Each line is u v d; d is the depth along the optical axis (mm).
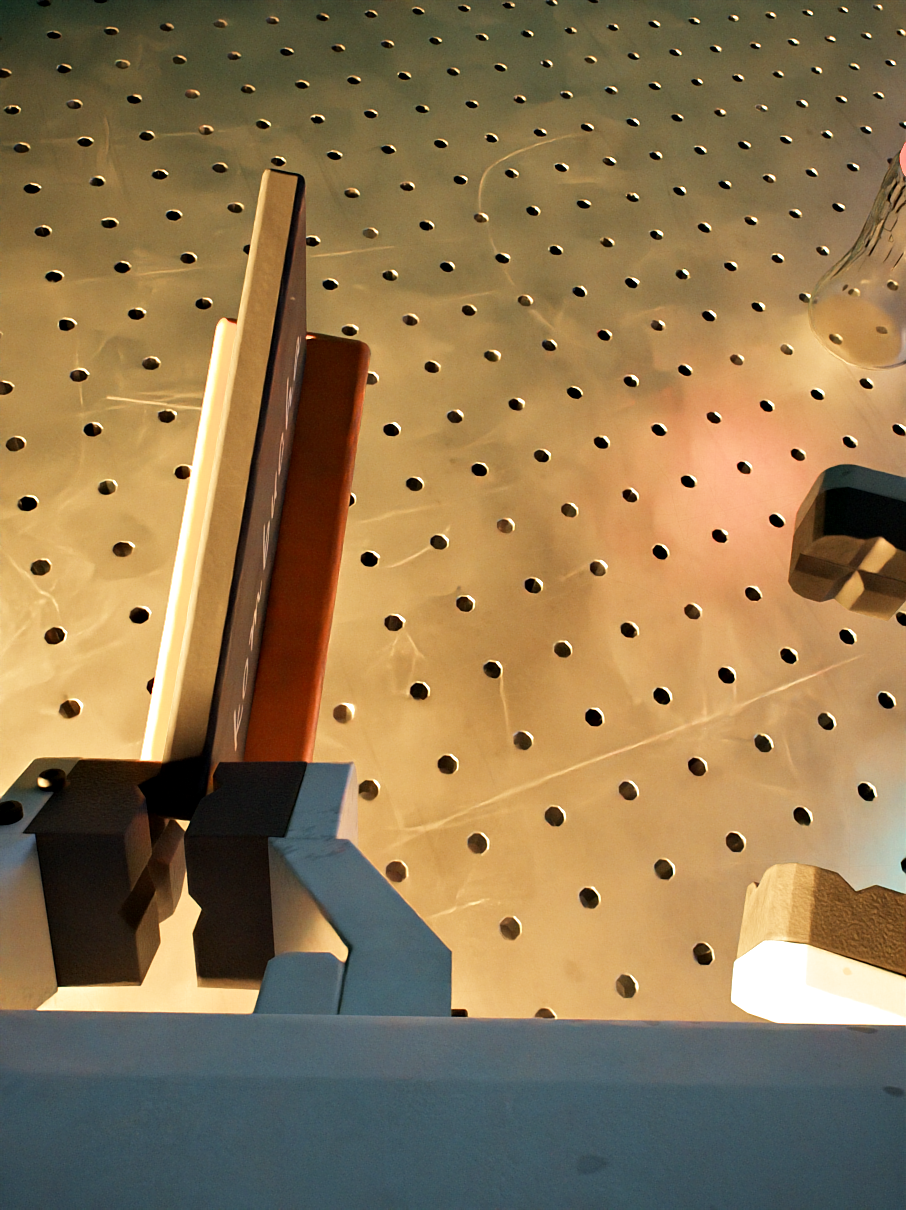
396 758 285
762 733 308
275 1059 52
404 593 314
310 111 429
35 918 89
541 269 400
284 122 422
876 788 304
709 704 310
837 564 147
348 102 436
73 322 350
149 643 292
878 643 332
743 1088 50
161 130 408
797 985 105
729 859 285
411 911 76
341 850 85
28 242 365
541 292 393
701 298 406
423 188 414
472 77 460
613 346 384
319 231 392
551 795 287
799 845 291
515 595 320
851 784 304
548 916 269
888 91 509
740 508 353
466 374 365
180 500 318
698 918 275
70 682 282
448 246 399
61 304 352
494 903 269
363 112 434
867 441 379
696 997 264
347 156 417
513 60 472
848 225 446
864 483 145
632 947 268
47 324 347
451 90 452
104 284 360
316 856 84
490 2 494
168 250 374
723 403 378
